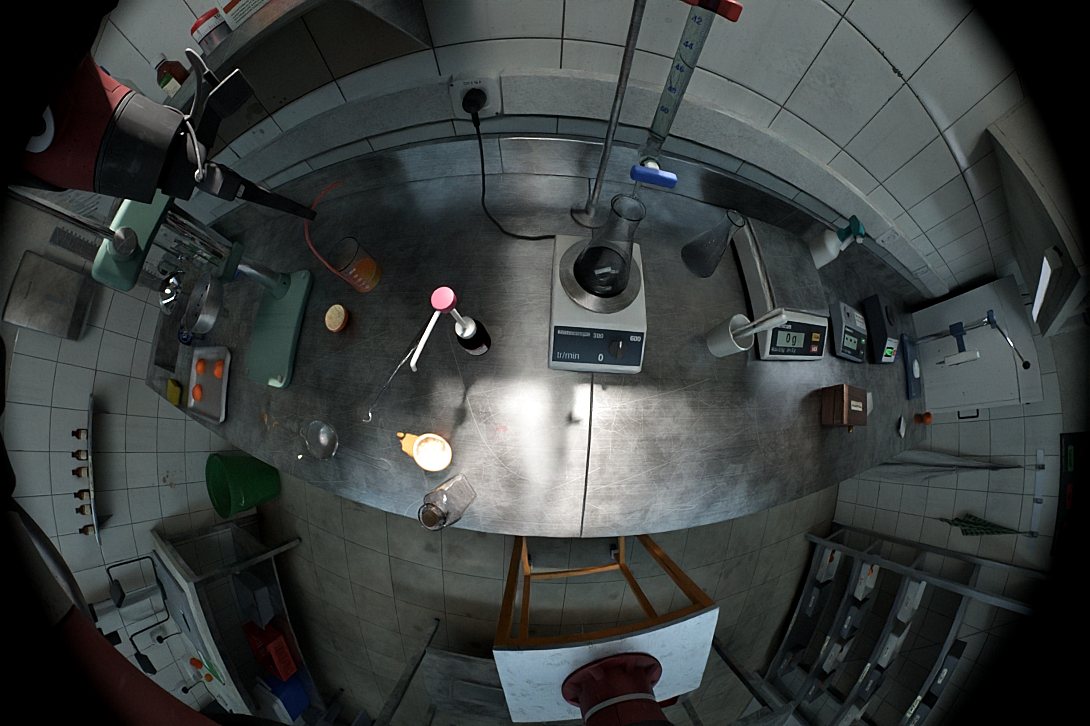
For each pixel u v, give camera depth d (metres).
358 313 0.444
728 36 0.143
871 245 0.379
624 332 0.378
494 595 1.084
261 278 0.362
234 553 0.767
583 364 0.391
